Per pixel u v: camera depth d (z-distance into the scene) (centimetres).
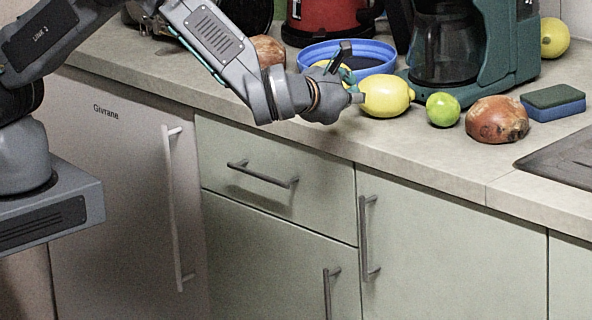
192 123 303.1
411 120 274.9
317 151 277.2
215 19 246.3
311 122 259.4
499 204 248.3
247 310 306.3
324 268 280.5
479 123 262.8
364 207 268.0
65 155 338.6
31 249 357.1
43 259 360.1
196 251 314.8
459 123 272.4
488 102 264.0
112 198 330.7
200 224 311.1
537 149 260.4
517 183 248.8
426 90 278.0
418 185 261.6
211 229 306.7
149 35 324.3
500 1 274.9
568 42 296.2
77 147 334.3
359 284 280.3
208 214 305.9
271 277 297.7
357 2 310.9
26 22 265.9
